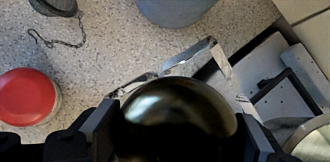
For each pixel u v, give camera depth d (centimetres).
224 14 41.4
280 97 42.6
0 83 27.9
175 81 11.1
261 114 41.6
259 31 42.4
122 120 11.3
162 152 10.7
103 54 36.6
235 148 10.7
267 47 43.2
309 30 40.8
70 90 35.1
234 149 10.7
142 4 35.6
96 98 35.7
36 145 9.2
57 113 34.4
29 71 28.8
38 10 32.3
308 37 41.8
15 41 34.3
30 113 28.1
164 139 10.7
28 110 28.0
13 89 27.9
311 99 39.0
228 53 40.8
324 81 41.3
